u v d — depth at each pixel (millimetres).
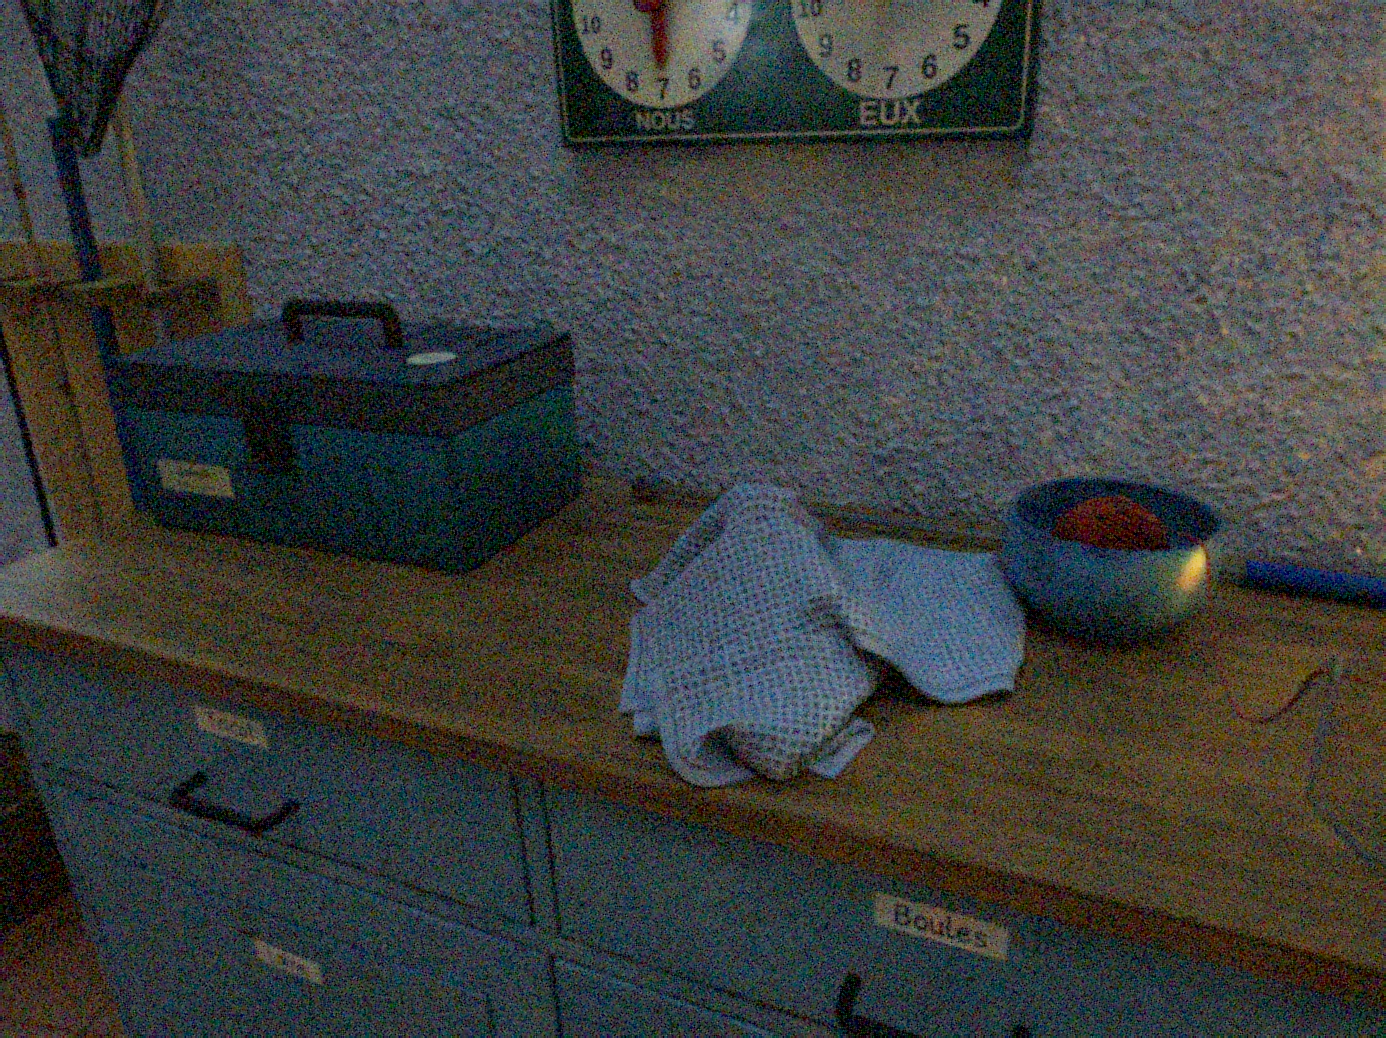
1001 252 845
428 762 686
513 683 683
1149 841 517
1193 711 625
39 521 1577
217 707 765
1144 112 766
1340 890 481
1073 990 535
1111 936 513
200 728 785
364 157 1074
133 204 1123
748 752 566
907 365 914
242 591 834
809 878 583
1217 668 671
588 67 907
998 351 876
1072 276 829
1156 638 711
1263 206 756
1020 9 752
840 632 634
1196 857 505
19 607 820
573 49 907
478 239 1054
